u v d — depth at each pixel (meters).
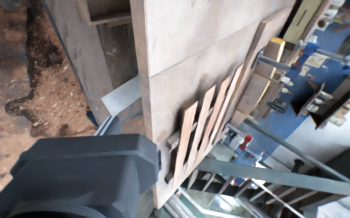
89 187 0.105
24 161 0.126
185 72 0.310
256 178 2.112
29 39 0.729
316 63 2.206
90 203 0.095
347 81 2.246
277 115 3.198
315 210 2.590
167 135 0.407
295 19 1.682
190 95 0.384
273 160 3.824
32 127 0.939
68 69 0.914
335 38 2.119
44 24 0.738
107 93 0.910
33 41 0.740
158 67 0.243
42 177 0.112
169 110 0.343
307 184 2.094
